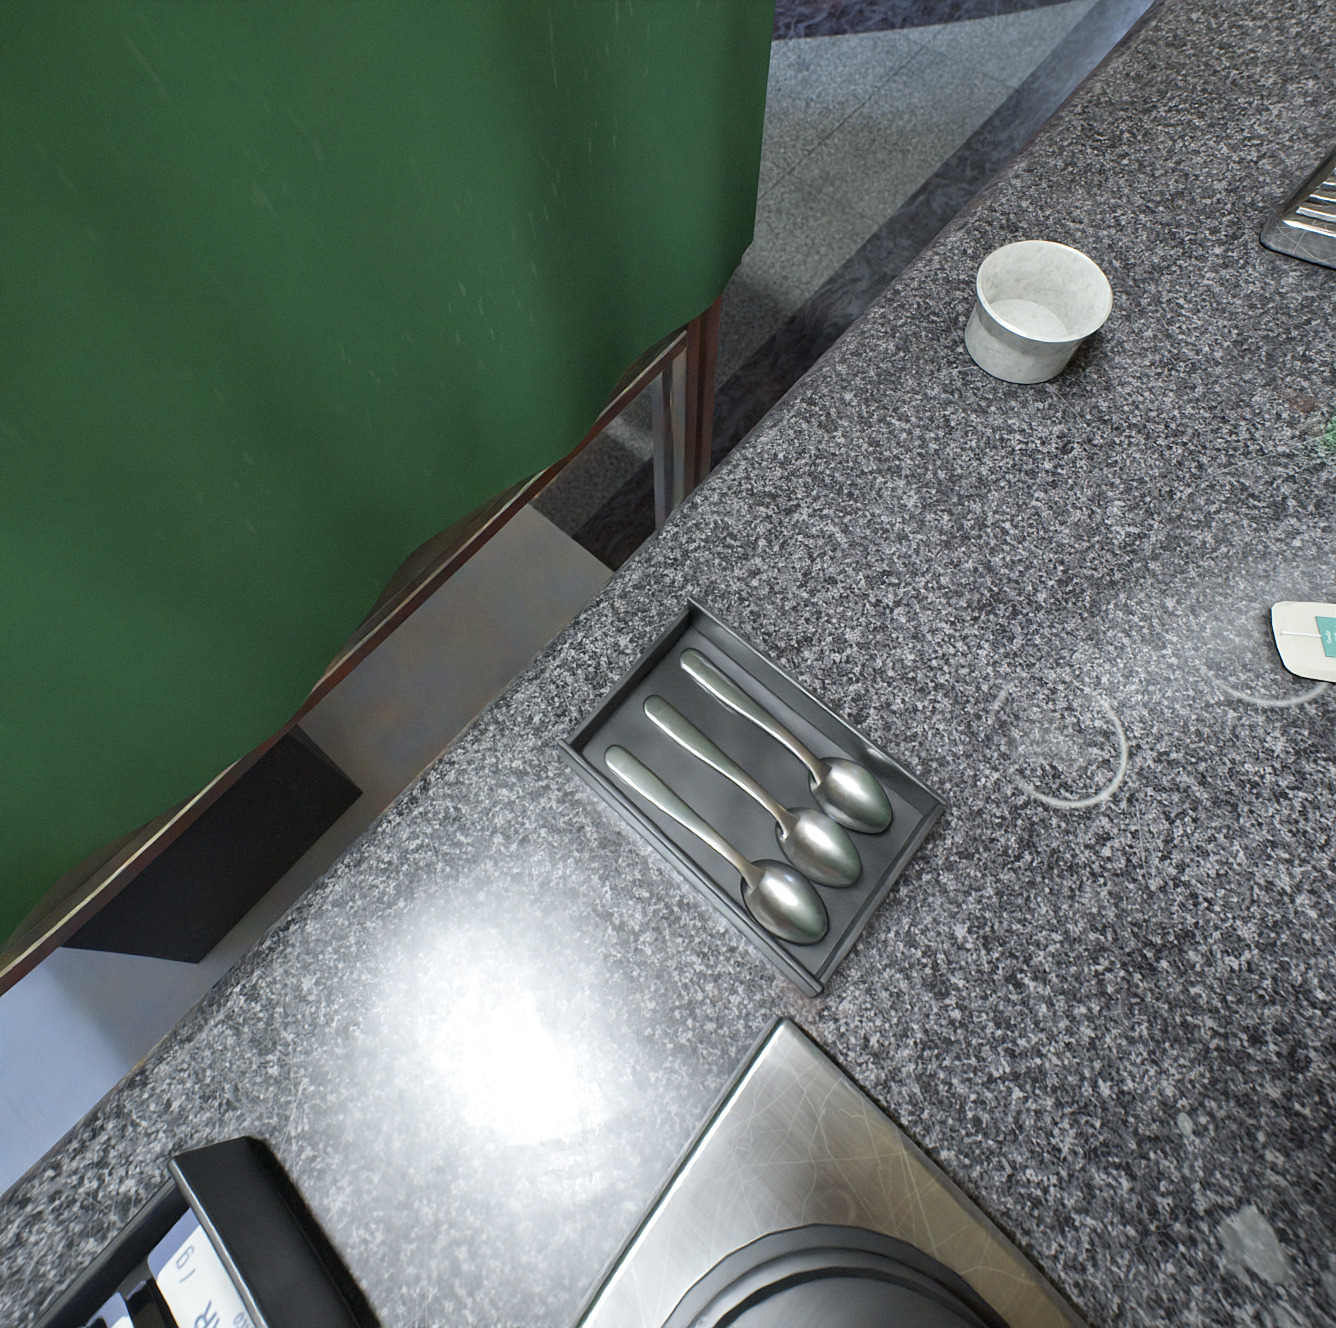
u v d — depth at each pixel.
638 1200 0.328
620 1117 0.340
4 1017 0.984
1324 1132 0.339
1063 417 0.490
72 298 0.257
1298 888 0.375
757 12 0.444
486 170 0.336
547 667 0.427
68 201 0.247
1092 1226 0.324
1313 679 0.417
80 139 0.243
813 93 2.071
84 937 0.805
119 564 0.305
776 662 0.425
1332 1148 0.337
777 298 1.777
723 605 0.440
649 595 0.443
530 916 0.373
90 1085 0.950
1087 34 2.122
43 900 0.408
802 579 0.446
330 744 1.113
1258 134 0.584
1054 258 0.497
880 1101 0.341
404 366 0.378
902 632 0.431
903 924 0.370
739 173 0.510
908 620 0.434
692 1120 0.339
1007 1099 0.341
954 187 1.915
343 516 0.410
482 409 0.434
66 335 0.260
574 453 0.584
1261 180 0.567
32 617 0.290
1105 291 0.477
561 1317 0.313
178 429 0.306
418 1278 0.319
